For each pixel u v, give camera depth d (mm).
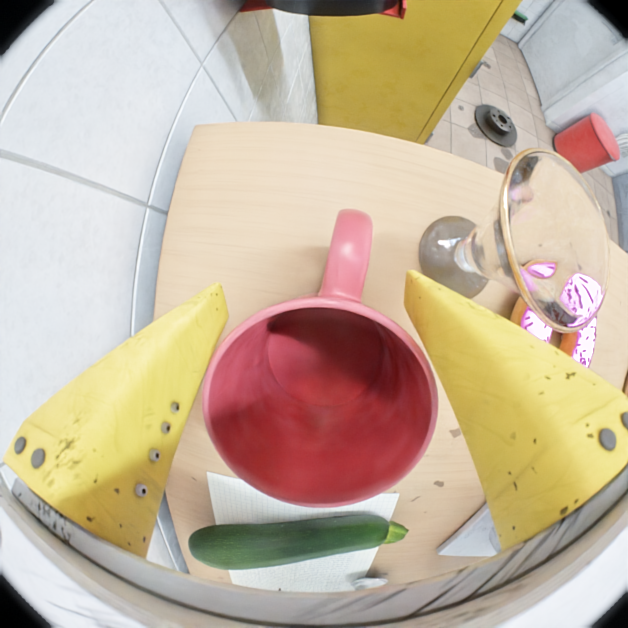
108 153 107
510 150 959
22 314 71
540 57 657
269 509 195
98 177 107
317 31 377
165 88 126
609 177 901
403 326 175
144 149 139
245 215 170
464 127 962
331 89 630
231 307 177
